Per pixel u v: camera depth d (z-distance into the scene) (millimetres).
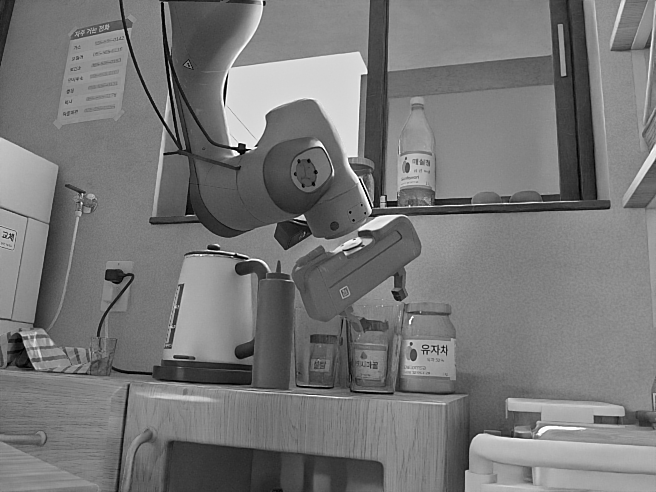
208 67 682
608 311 1006
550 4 1356
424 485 622
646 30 1026
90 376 859
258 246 1245
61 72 1553
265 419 694
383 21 1450
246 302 968
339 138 737
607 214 1043
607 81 1097
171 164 1432
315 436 671
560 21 1338
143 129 1417
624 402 965
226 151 742
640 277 1002
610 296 1010
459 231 1120
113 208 1389
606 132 1076
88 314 1342
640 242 1015
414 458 632
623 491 501
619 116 1076
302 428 678
